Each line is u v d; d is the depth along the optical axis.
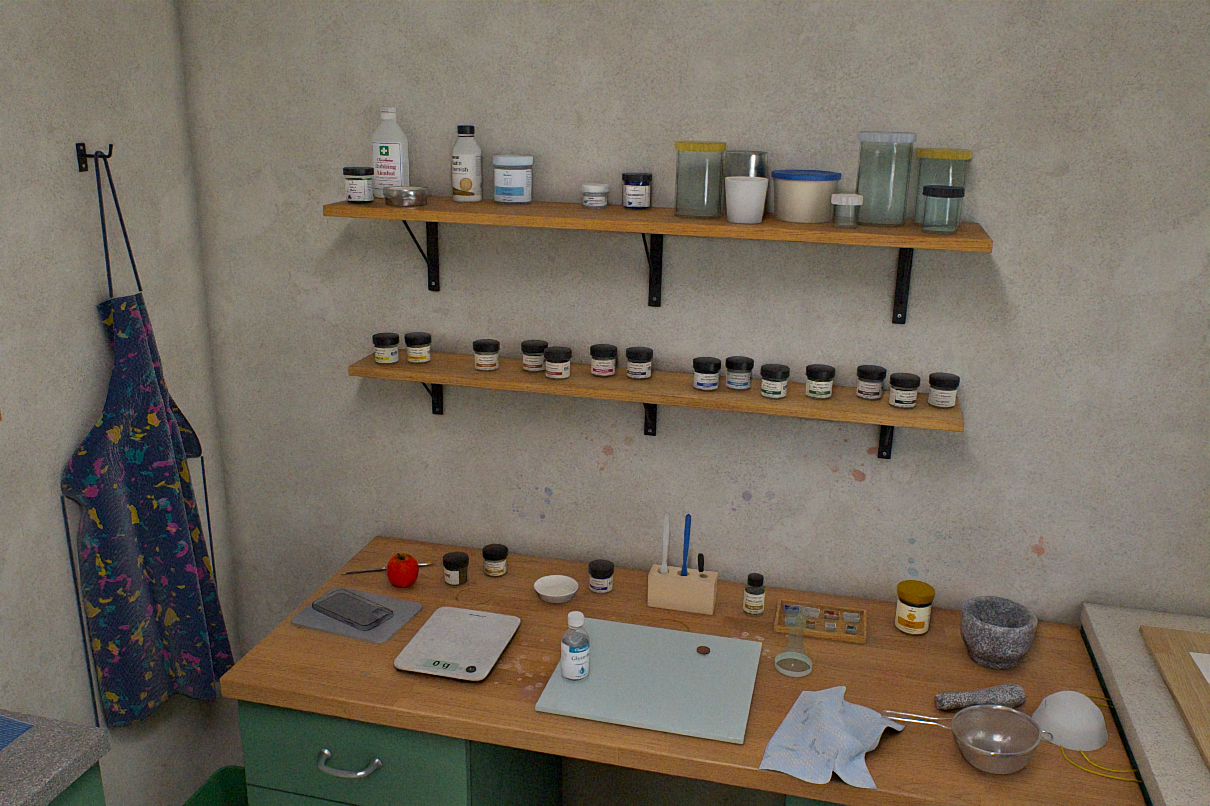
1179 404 1.809
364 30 1.966
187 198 2.131
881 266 1.863
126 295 1.977
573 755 1.606
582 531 2.168
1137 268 1.761
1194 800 1.407
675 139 1.886
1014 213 1.783
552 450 2.129
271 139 2.078
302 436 2.266
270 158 2.091
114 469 1.914
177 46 2.055
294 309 2.179
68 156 1.799
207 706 2.368
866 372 1.838
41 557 1.822
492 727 1.628
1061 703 1.626
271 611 2.429
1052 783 1.514
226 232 2.164
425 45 1.946
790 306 1.924
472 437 2.165
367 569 2.118
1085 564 1.932
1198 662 1.727
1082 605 1.953
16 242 1.704
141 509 1.975
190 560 2.023
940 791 1.492
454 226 2.038
